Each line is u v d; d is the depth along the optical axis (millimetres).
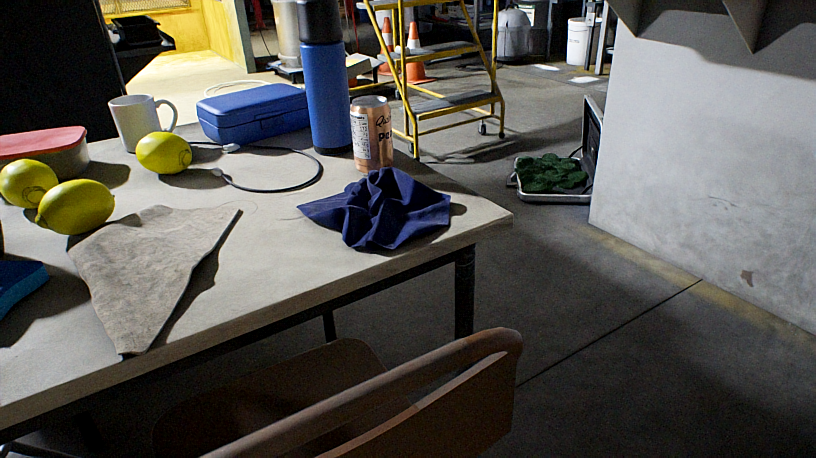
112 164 960
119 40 2144
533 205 2324
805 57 1353
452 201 772
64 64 1775
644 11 1687
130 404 1417
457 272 788
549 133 3115
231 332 557
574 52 4542
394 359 1524
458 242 692
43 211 687
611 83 1873
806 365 1436
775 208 1526
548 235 2094
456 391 462
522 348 503
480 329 1621
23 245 711
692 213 1755
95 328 550
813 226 1454
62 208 686
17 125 1772
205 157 971
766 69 1438
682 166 1735
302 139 1035
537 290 1782
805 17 1328
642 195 1902
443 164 2772
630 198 1951
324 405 385
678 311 1656
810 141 1399
